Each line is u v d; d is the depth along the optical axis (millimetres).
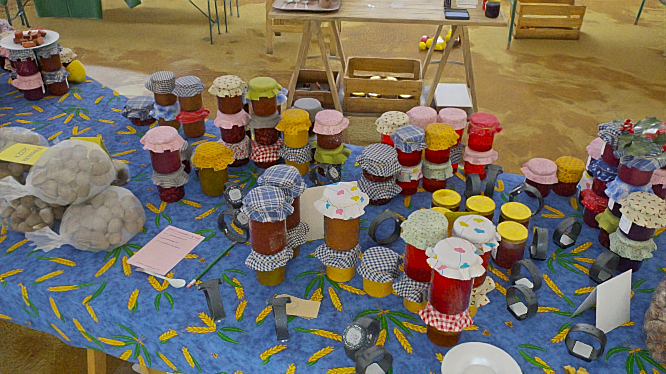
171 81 1723
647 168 1211
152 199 1512
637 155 1182
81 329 1261
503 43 4630
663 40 4701
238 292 1233
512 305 1189
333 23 3293
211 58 4347
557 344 1120
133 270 1288
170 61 4296
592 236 1393
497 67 4226
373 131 3423
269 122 1559
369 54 4426
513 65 4258
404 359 1089
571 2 4820
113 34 4766
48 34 1994
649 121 1238
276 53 4435
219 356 1140
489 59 4352
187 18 5108
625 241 1244
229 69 4177
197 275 1275
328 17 2758
